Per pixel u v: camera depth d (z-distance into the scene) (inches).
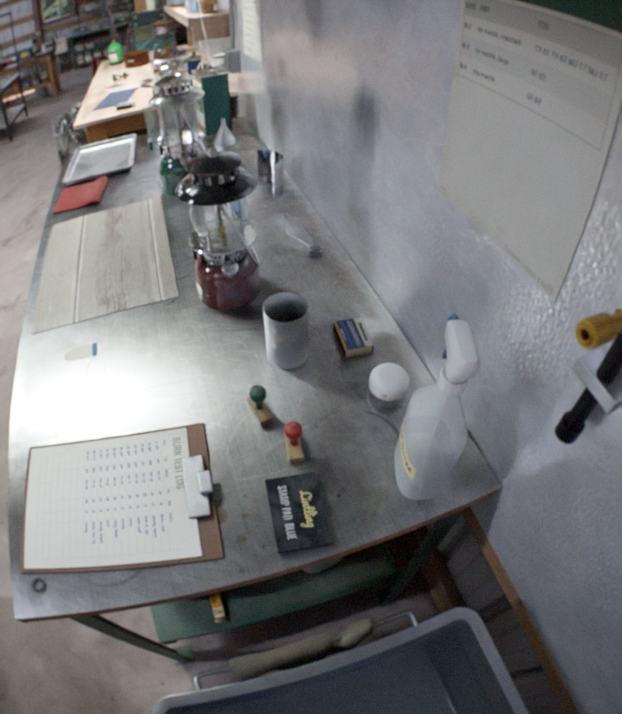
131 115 67.02
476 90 18.64
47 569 20.72
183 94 41.53
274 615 43.49
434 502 24.75
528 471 22.49
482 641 20.01
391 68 25.04
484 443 26.49
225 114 61.13
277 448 27.35
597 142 13.24
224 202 28.83
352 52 28.96
